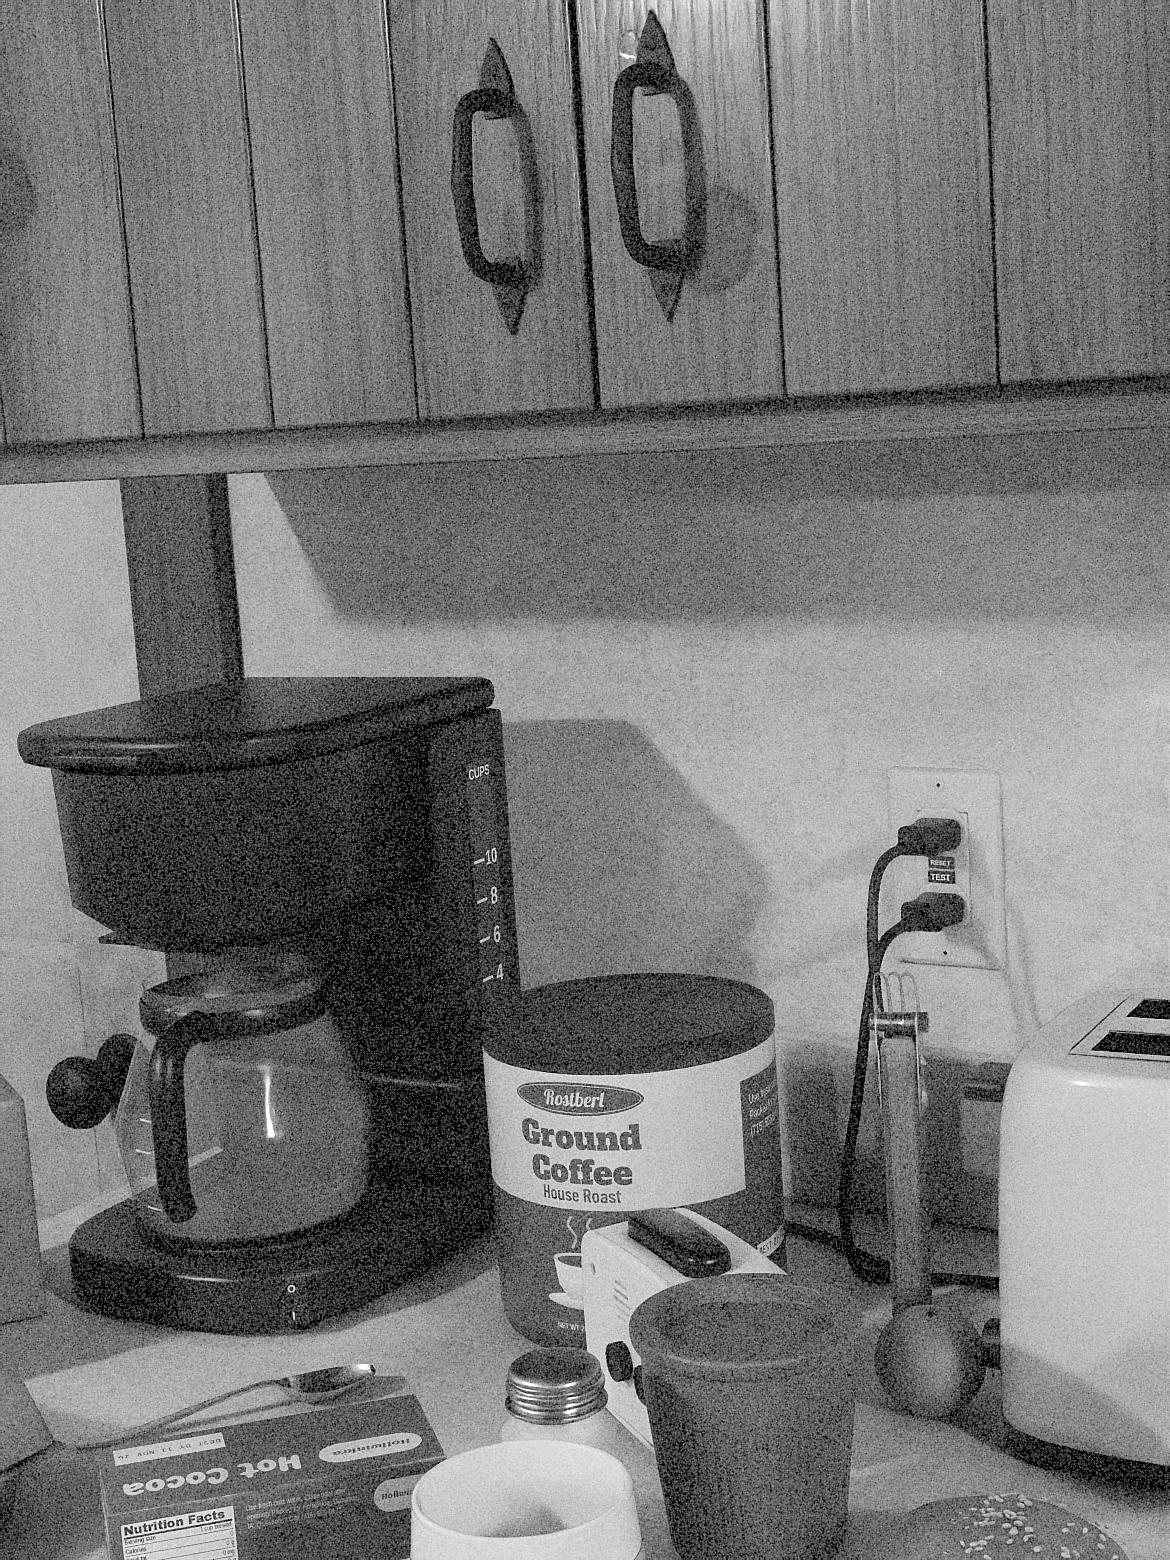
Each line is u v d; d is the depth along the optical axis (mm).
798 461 1351
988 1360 1086
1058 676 1283
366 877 1284
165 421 1181
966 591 1305
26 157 1204
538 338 1045
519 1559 771
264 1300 1245
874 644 1343
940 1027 1360
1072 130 892
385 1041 1378
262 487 1585
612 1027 1207
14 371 1235
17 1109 1285
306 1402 1170
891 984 1374
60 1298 1332
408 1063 1373
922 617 1323
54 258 1205
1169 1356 997
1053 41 890
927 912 1309
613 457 1422
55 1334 1280
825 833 1382
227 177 1131
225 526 1605
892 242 941
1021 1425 1047
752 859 1414
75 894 1275
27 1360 1246
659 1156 1170
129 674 1692
